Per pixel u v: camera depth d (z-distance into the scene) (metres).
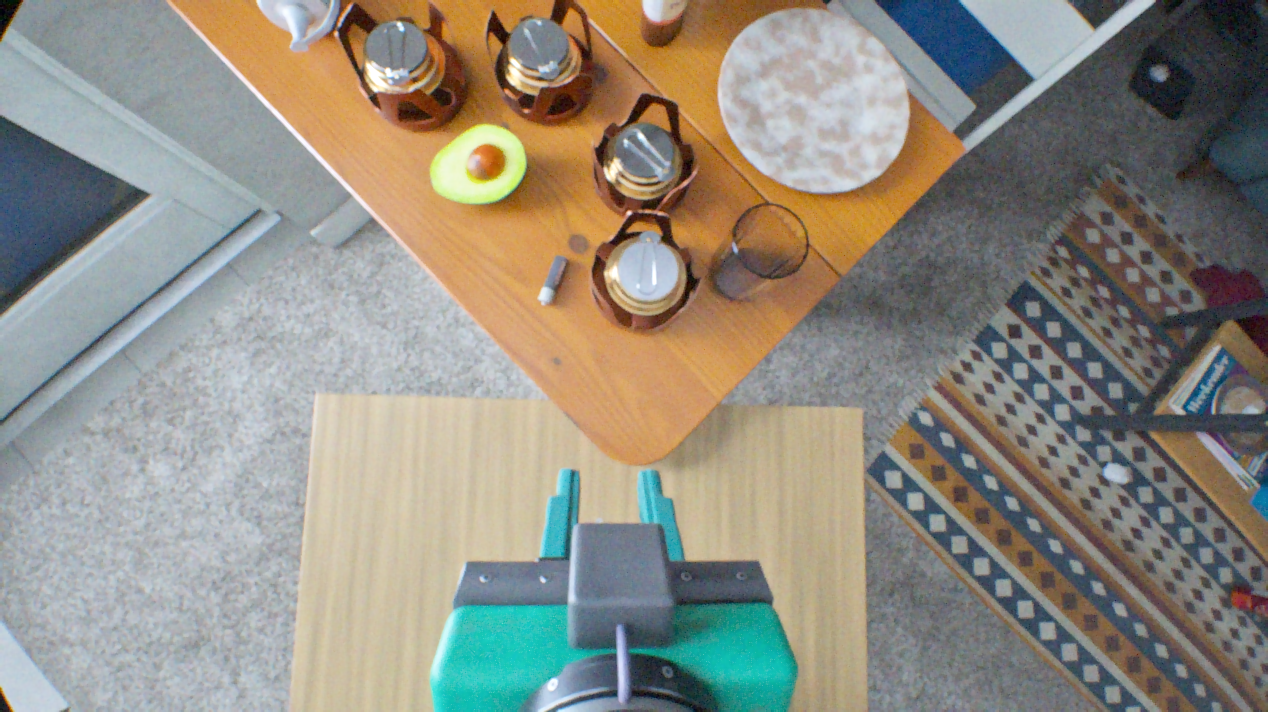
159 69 0.656
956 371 1.321
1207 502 1.353
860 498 0.546
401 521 0.497
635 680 0.135
